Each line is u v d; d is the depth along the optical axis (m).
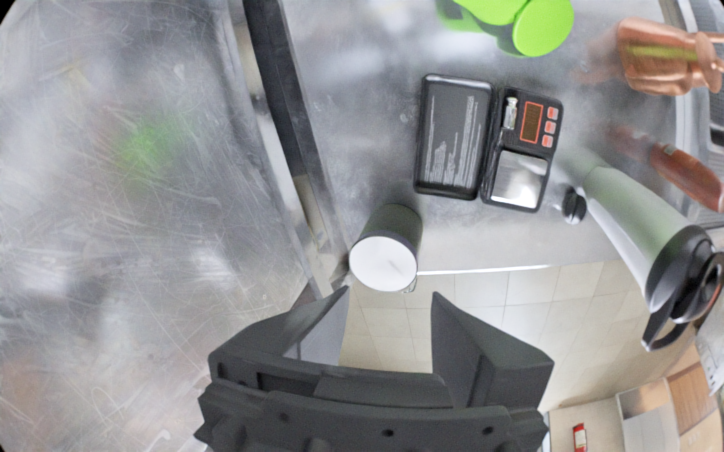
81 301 0.110
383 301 1.731
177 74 0.195
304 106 0.436
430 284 1.553
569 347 1.538
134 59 0.140
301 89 0.421
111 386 0.116
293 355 0.065
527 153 0.271
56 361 0.072
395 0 0.223
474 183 0.319
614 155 0.233
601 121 0.220
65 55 0.064
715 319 0.622
